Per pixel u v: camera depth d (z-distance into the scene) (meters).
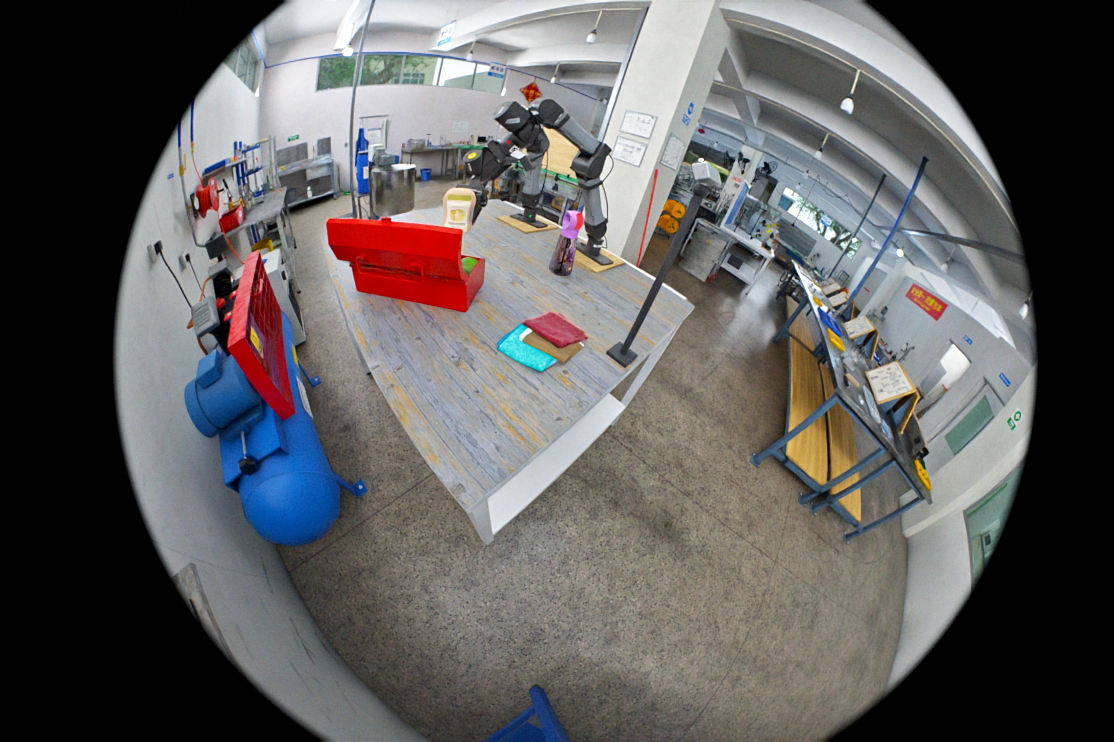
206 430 0.263
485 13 1.657
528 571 0.920
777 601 0.876
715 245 3.479
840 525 1.280
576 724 0.393
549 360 0.575
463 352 0.548
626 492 1.298
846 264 6.992
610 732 0.360
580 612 0.825
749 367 2.448
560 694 0.514
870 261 5.672
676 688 0.544
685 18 0.891
